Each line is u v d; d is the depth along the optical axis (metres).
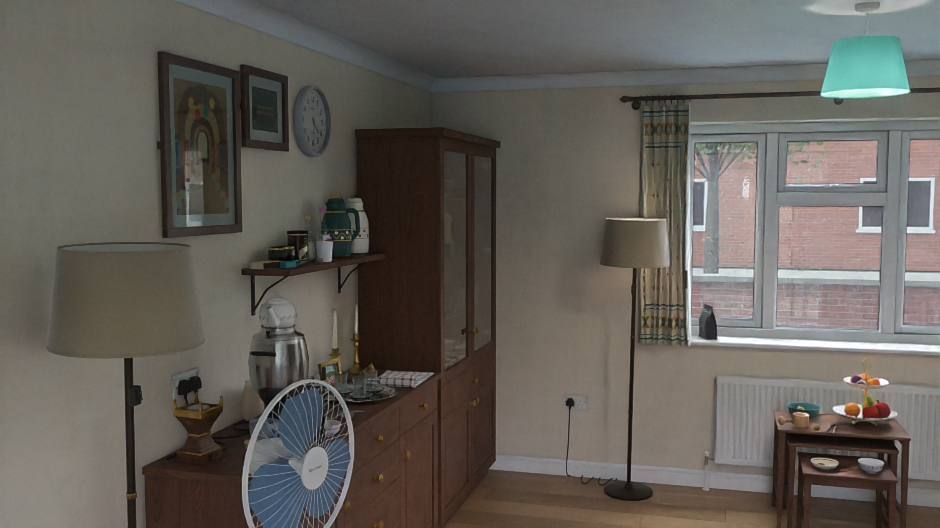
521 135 5.266
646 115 4.945
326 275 4.013
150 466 2.718
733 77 4.912
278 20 3.465
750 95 4.802
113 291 2.117
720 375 5.028
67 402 2.421
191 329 2.249
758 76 4.876
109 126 2.564
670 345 5.036
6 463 2.216
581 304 5.247
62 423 2.404
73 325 2.124
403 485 3.718
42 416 2.332
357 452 3.228
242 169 3.285
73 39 2.414
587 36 3.924
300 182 3.744
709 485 5.113
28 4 2.254
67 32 2.391
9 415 2.222
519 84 5.236
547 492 5.036
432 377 4.044
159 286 2.167
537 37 3.948
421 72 5.026
